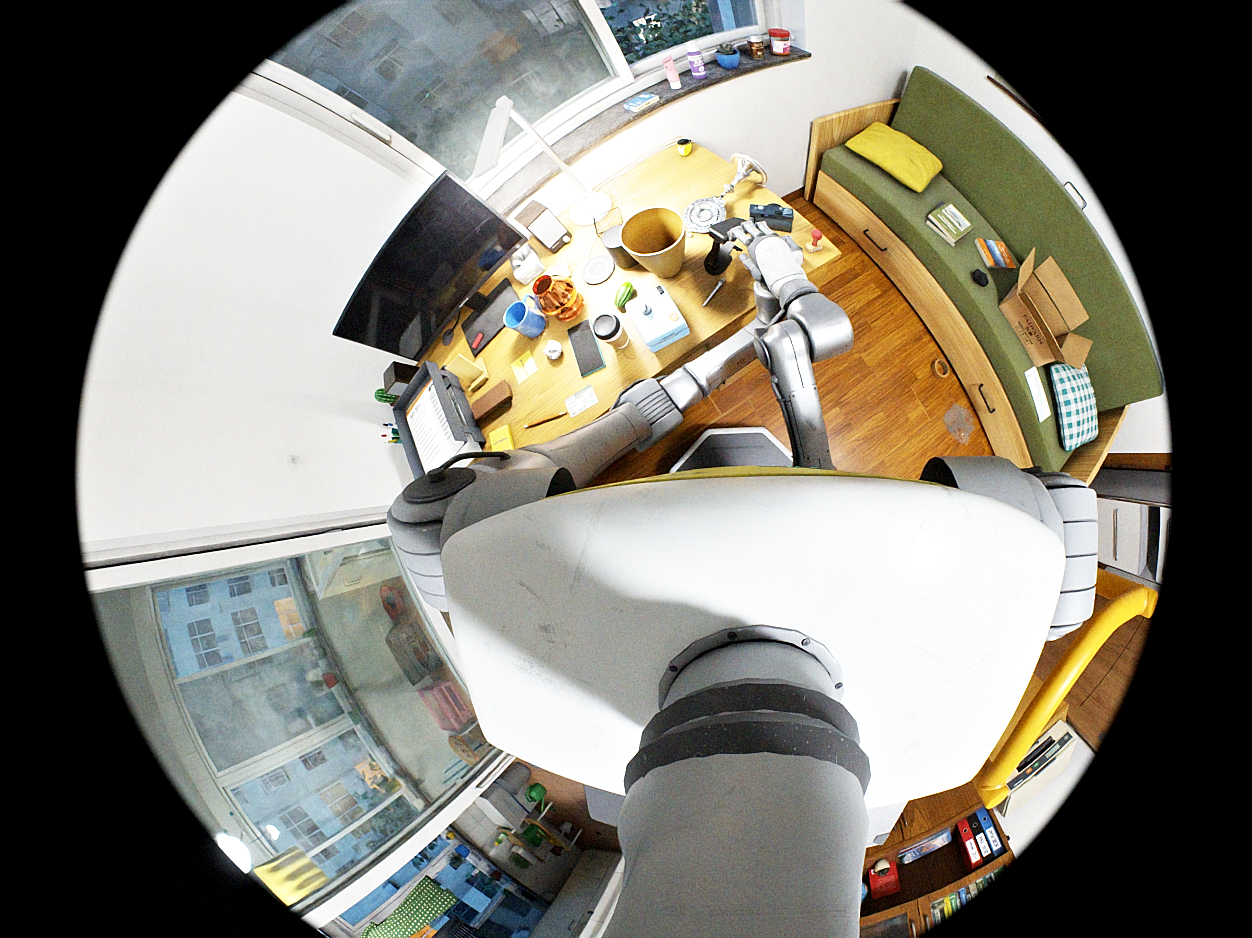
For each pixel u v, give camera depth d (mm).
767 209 538
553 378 821
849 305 1127
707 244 658
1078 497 52
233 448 456
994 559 56
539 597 116
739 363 538
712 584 93
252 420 538
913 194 606
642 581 101
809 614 82
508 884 1109
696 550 94
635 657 103
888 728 68
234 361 432
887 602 72
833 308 328
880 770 66
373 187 400
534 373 843
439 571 203
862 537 76
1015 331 510
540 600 116
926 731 60
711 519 93
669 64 382
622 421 432
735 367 542
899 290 1012
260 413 572
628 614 103
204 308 244
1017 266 435
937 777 52
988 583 56
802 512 83
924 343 995
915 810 485
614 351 758
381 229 521
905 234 716
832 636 79
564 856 1759
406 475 1075
